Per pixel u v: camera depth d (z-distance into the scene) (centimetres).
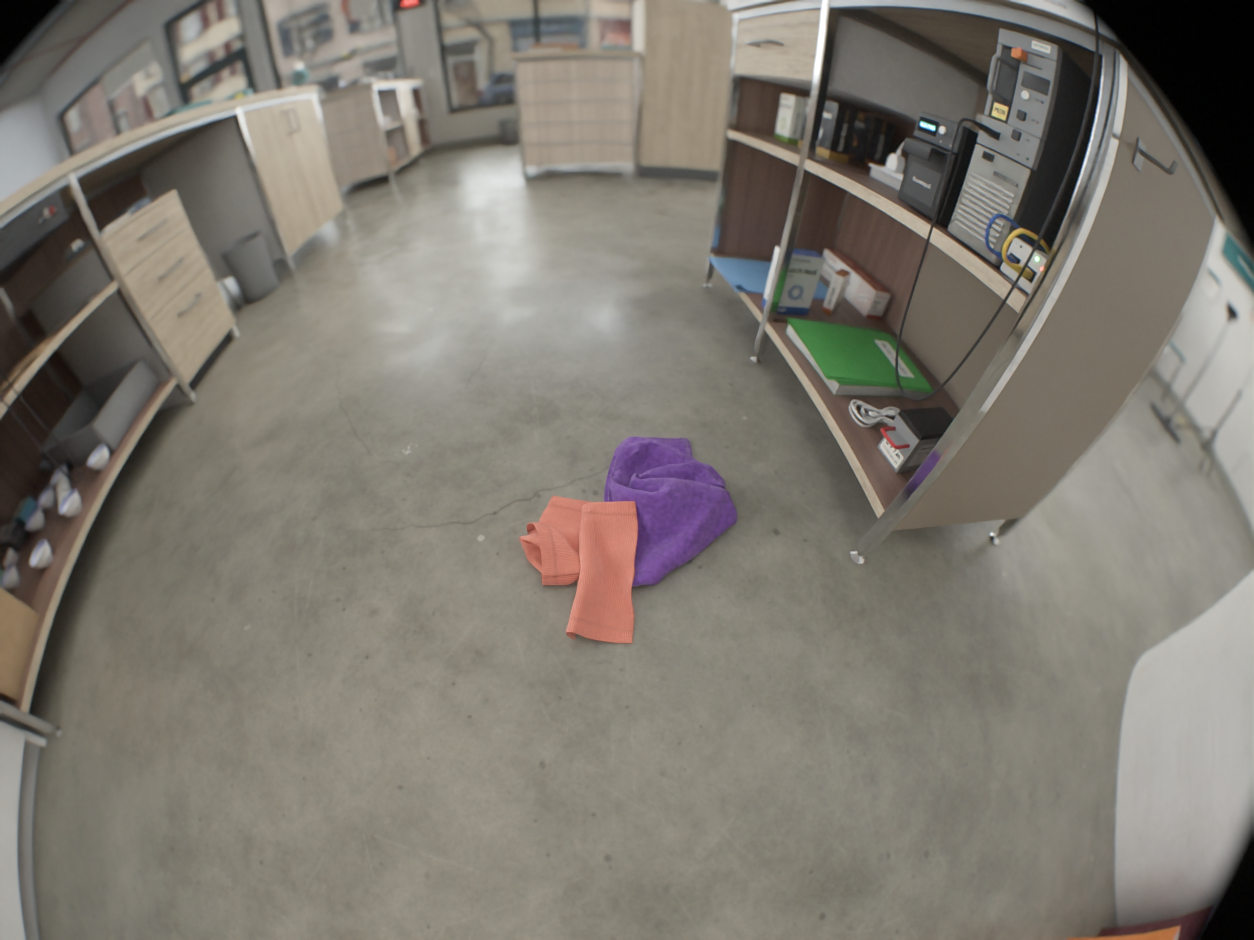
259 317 141.6
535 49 155.6
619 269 136.7
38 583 58.4
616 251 147.1
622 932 42.6
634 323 114.6
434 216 192.9
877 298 92.1
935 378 83.1
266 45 207.6
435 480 84.4
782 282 83.6
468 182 242.3
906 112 45.0
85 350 82.2
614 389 97.7
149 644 64.8
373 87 200.6
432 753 56.7
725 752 55.4
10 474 66.4
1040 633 58.6
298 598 70.7
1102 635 54.9
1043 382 33.3
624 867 47.6
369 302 133.7
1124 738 39.4
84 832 40.4
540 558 72.0
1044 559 67.9
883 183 55.1
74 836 39.0
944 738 51.8
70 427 83.9
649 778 54.2
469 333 114.8
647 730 57.9
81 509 70.8
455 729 58.6
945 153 30.2
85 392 88.9
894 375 77.0
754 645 63.9
